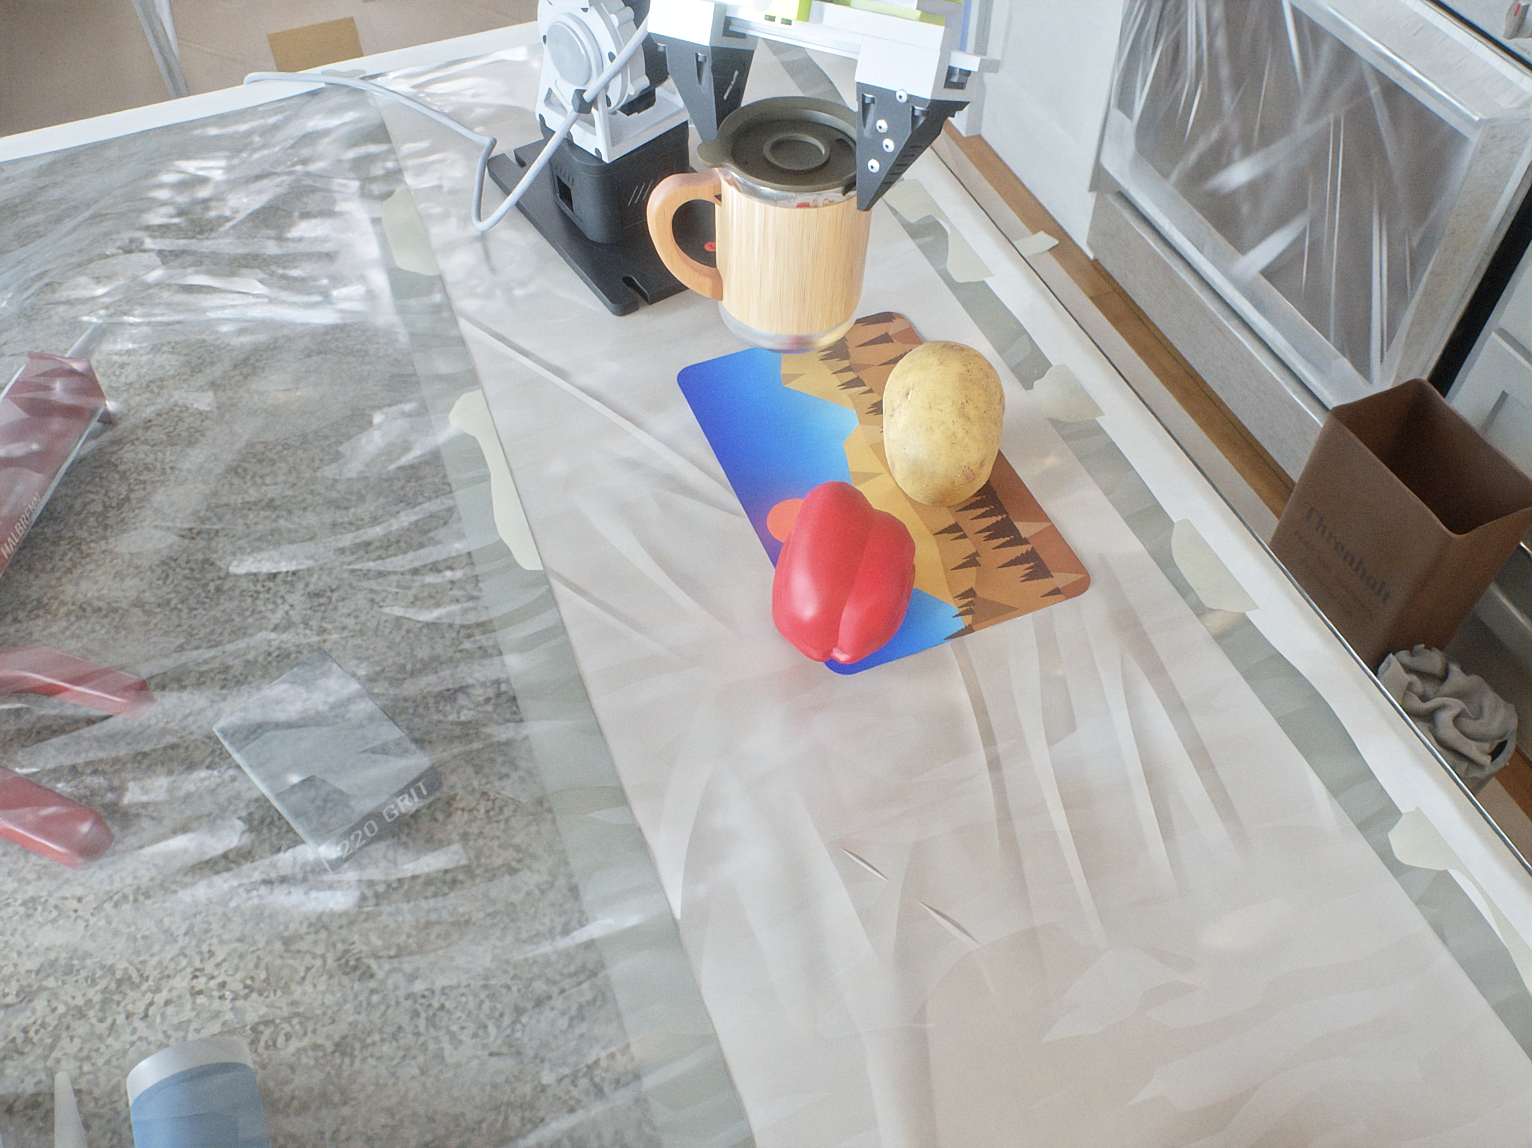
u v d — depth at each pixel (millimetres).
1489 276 1499
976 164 2540
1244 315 1904
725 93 660
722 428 798
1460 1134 531
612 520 753
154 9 2321
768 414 805
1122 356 2177
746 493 763
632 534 746
